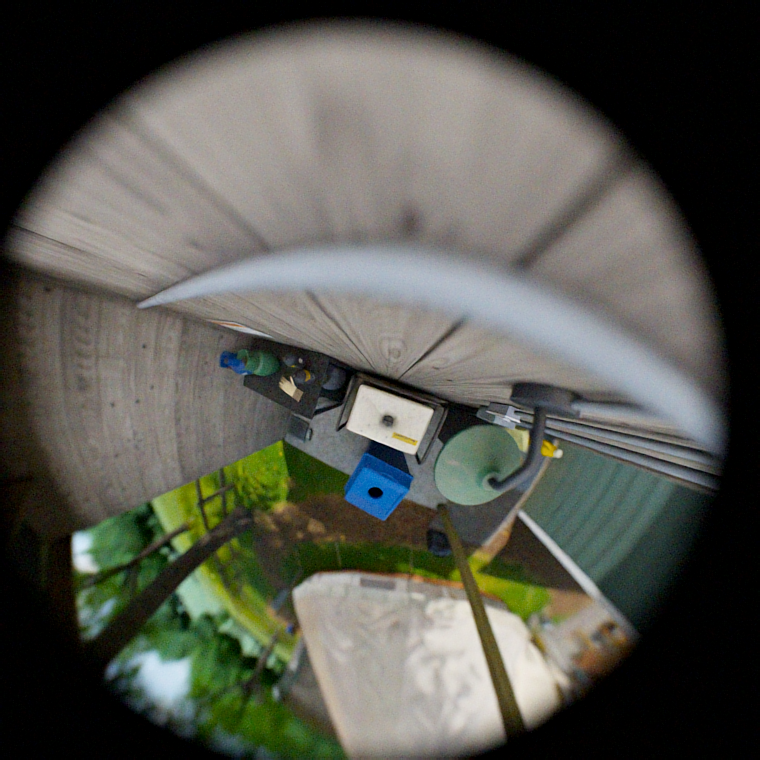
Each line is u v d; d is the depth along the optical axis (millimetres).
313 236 73
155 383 607
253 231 71
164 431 710
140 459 568
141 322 451
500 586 1280
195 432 946
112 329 339
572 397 106
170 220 51
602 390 70
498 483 185
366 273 56
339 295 151
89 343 267
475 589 600
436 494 1661
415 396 995
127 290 236
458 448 261
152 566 12566
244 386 1328
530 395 151
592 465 662
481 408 692
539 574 1049
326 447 2116
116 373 402
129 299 348
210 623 10032
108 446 396
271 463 2535
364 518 2015
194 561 1589
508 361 137
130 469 508
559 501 846
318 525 2322
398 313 151
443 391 785
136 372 495
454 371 291
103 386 355
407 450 978
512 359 128
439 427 865
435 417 1634
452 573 1581
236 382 1224
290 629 3449
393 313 155
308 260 61
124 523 13810
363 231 63
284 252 66
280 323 377
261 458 2619
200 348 824
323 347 655
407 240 60
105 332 316
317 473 2212
